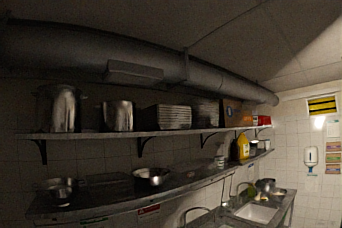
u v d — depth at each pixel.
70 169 0.823
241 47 0.914
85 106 0.934
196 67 0.974
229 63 1.174
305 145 1.773
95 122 0.966
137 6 0.545
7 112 0.604
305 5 0.447
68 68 0.597
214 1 0.532
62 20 0.521
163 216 1.182
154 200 1.156
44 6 0.403
